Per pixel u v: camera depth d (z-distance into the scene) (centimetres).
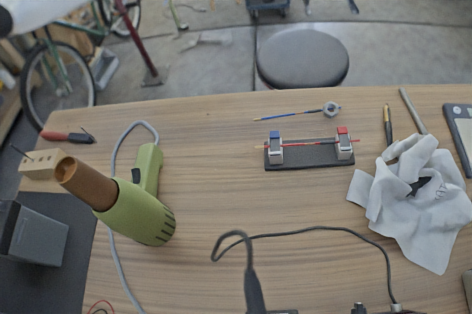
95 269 36.0
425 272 36.1
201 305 34.1
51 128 53.7
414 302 33.6
